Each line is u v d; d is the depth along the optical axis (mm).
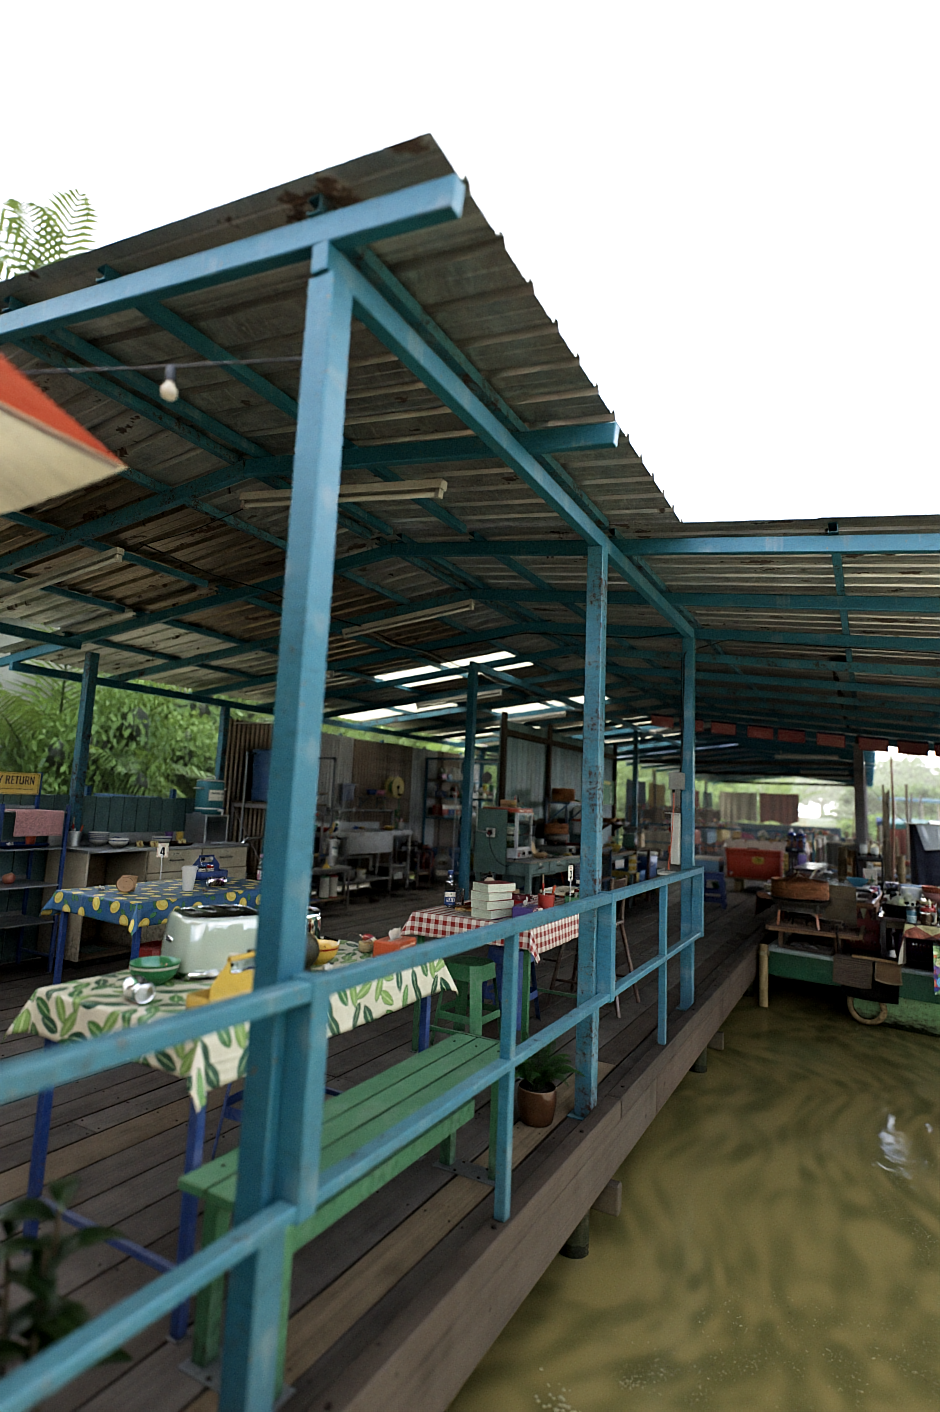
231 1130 2943
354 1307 1961
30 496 1617
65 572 4482
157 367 1761
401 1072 2467
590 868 3338
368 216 1718
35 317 2397
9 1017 4210
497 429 2563
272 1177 1505
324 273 1774
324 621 1693
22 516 4069
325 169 1736
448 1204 2480
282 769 1613
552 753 9483
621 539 3883
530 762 8858
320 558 1686
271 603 5785
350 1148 1922
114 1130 2901
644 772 43349
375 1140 1771
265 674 8052
